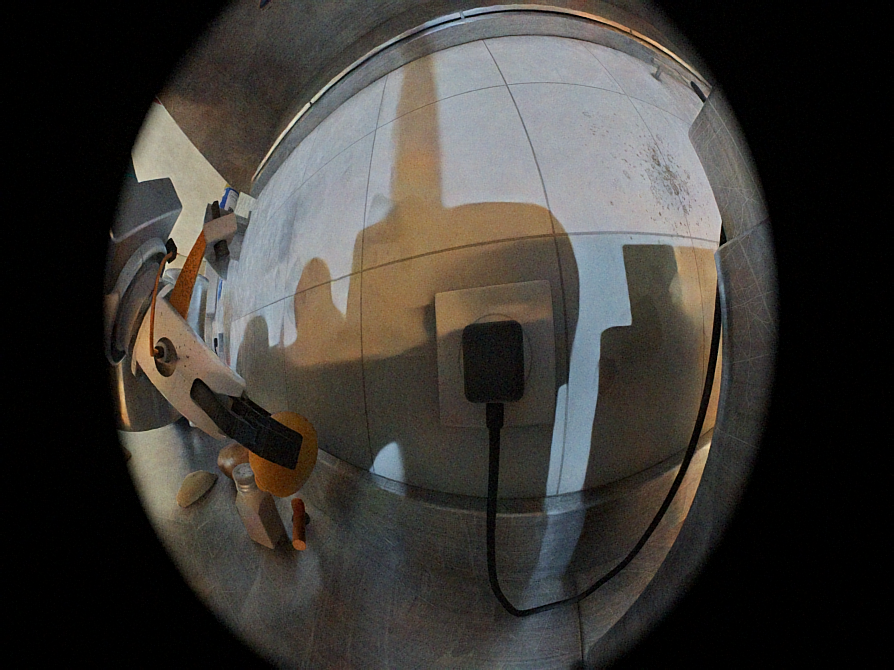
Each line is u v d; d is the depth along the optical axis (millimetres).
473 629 57
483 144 167
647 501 68
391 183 201
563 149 138
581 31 93
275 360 273
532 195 149
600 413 118
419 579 119
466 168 172
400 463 175
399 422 178
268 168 355
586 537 88
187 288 58
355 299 205
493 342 102
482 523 125
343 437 203
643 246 109
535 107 148
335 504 183
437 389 167
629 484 88
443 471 160
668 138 76
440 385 136
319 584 80
